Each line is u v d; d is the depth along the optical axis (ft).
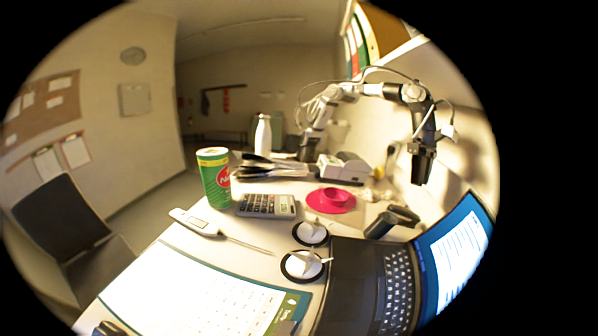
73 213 1.112
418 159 0.520
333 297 0.438
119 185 3.857
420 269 0.333
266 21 2.629
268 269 0.701
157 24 1.567
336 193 1.351
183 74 8.975
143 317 0.305
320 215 1.106
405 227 0.812
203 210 1.196
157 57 2.966
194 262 0.725
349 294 0.428
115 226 3.416
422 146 0.418
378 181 1.623
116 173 3.675
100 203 3.231
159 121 4.666
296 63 6.272
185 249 0.822
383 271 0.491
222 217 1.122
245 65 7.368
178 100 10.650
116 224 3.502
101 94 2.202
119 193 3.895
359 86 0.765
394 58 0.249
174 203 4.699
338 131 4.412
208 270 0.681
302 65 6.243
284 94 8.045
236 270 0.698
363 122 2.821
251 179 1.696
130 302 0.373
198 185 5.818
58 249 0.758
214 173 0.983
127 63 2.182
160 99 4.248
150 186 5.155
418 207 0.901
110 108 2.724
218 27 3.256
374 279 0.464
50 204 0.783
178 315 0.380
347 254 0.685
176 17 1.678
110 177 3.491
